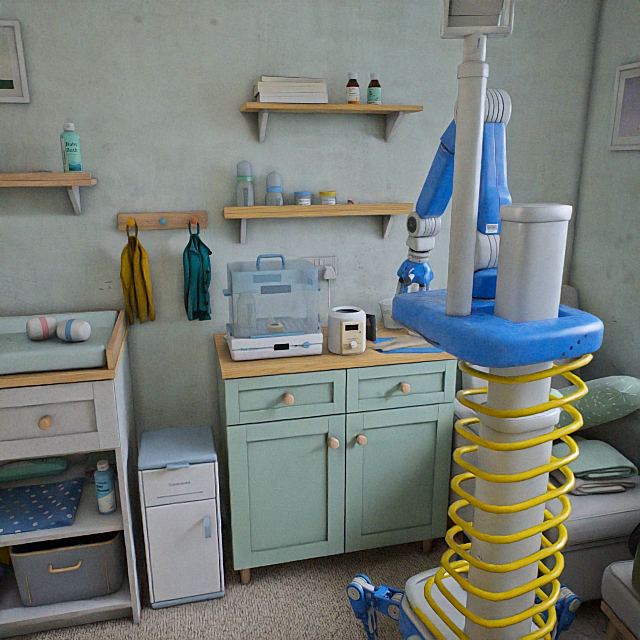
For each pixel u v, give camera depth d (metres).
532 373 1.171
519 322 1.198
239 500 1.948
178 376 2.242
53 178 1.817
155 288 2.135
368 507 2.086
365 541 2.112
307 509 2.028
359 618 1.746
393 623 1.917
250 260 2.191
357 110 1.998
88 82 1.912
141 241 2.081
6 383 1.598
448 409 2.048
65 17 1.850
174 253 2.119
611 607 1.639
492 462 1.283
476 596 1.393
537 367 1.240
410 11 2.093
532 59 2.245
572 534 1.759
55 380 1.627
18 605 1.882
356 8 2.047
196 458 1.869
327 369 1.893
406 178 2.250
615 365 2.299
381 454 2.041
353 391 1.942
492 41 2.191
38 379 1.615
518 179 2.362
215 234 2.135
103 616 1.930
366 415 1.978
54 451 1.687
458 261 1.170
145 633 1.880
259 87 1.879
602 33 2.250
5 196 1.942
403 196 2.266
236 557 2.002
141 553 2.138
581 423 1.262
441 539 2.339
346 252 2.271
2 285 2.011
